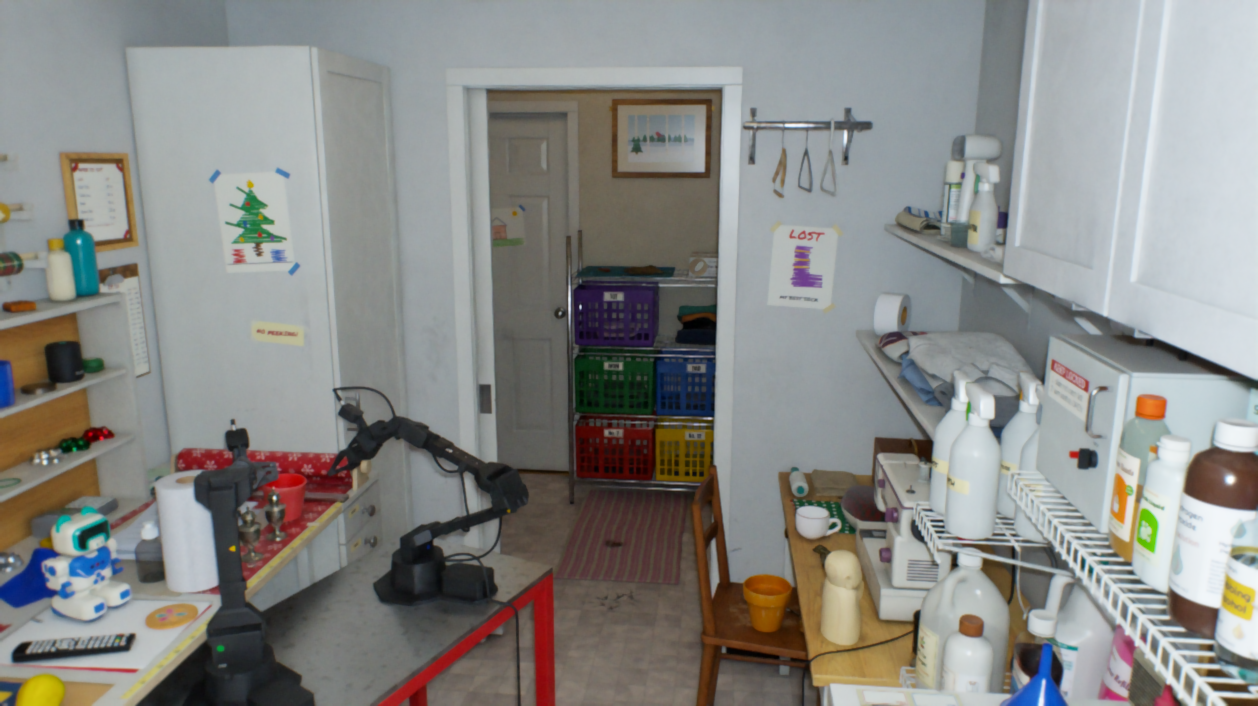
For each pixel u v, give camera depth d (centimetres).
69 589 178.5
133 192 255.1
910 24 279.5
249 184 254.0
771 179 293.9
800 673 321.9
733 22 284.5
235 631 171.9
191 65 248.4
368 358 287.1
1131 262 101.0
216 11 294.2
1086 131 116.0
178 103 251.1
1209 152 86.4
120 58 248.2
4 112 208.7
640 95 466.1
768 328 304.7
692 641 342.8
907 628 207.7
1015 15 247.2
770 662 294.2
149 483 252.5
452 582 212.9
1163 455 105.7
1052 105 128.2
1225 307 83.0
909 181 289.7
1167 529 105.3
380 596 213.1
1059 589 167.4
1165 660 139.1
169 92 250.7
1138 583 167.3
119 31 247.5
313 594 215.9
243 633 171.3
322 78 248.0
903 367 229.5
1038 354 222.7
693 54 287.8
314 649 191.9
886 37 281.0
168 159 254.9
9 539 212.4
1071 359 134.0
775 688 312.7
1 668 162.5
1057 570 156.3
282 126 249.6
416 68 297.5
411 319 316.7
